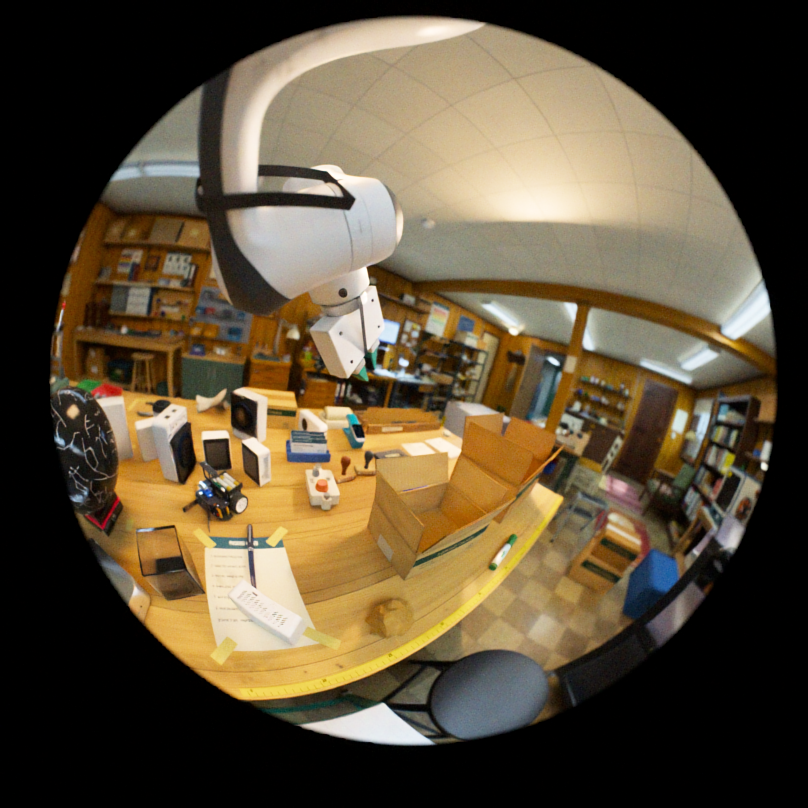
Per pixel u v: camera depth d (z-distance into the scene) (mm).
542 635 506
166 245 1087
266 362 2041
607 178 429
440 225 1549
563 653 321
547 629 540
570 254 1235
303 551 278
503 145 555
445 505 488
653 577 420
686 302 712
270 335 2491
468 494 444
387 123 547
